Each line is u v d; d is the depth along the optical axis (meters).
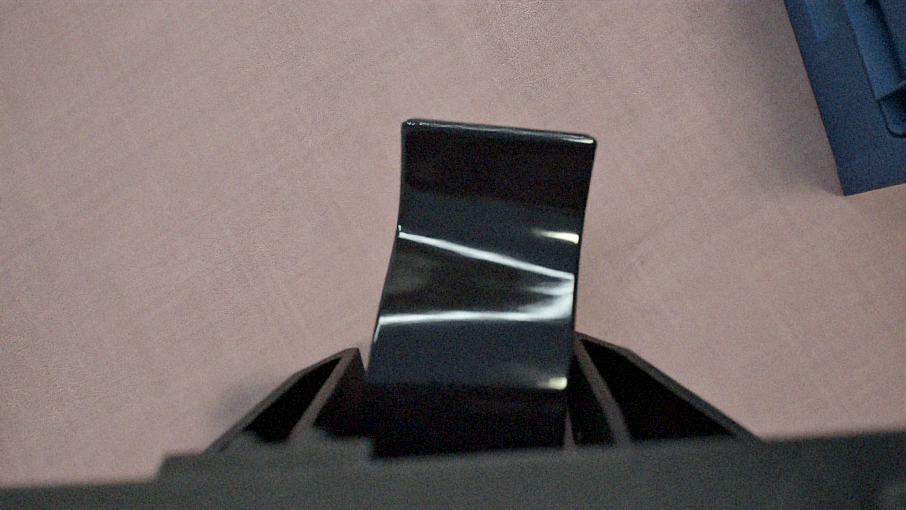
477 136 0.104
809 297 0.132
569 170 0.104
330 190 0.149
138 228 0.154
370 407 0.101
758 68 0.140
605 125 0.142
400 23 0.152
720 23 0.142
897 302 0.129
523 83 0.146
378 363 0.102
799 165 0.136
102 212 0.156
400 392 0.101
